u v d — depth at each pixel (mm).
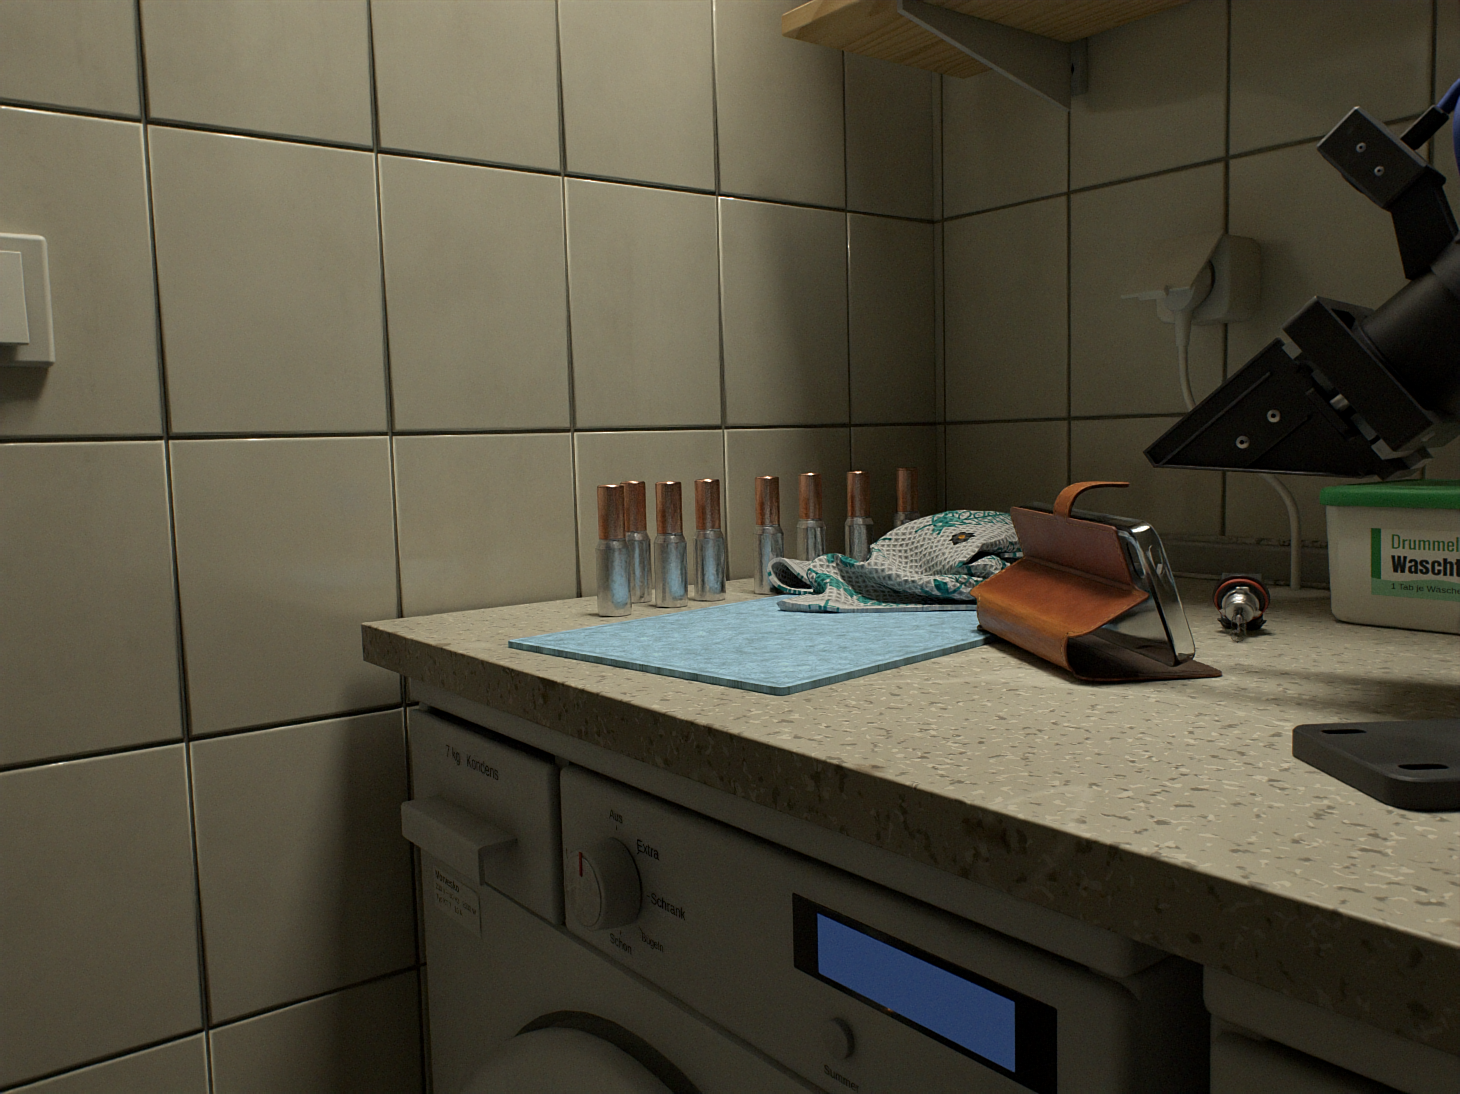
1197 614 794
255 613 827
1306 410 534
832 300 1130
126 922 788
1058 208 1087
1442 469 845
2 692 738
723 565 927
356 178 853
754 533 957
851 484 1025
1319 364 507
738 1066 568
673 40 1007
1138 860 351
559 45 946
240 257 809
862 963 484
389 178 867
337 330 851
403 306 879
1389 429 491
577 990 693
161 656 792
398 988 906
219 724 817
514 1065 673
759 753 494
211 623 810
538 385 949
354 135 850
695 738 530
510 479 939
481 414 921
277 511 832
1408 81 844
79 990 774
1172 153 993
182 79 781
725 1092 579
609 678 631
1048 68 1032
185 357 791
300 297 834
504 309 928
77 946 772
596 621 836
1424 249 511
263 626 831
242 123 804
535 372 947
